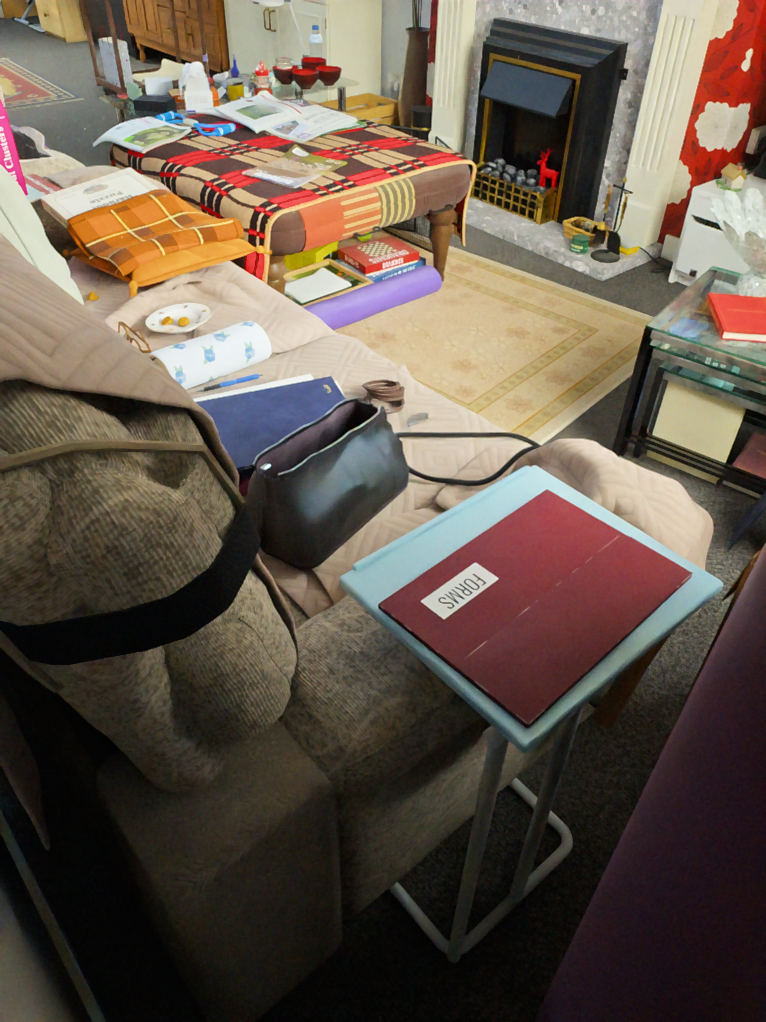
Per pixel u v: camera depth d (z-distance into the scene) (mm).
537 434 2251
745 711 345
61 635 542
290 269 3071
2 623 531
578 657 797
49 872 1294
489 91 3281
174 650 665
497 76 3258
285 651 780
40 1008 617
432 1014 1147
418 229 3212
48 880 1284
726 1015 415
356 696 868
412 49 3965
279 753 857
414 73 4020
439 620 834
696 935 415
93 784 982
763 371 1791
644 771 1451
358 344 1726
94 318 654
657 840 444
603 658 804
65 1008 802
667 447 2086
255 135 2811
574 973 616
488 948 1216
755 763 342
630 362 2568
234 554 610
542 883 1293
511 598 859
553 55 3078
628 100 3050
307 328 1793
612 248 3052
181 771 737
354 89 4402
